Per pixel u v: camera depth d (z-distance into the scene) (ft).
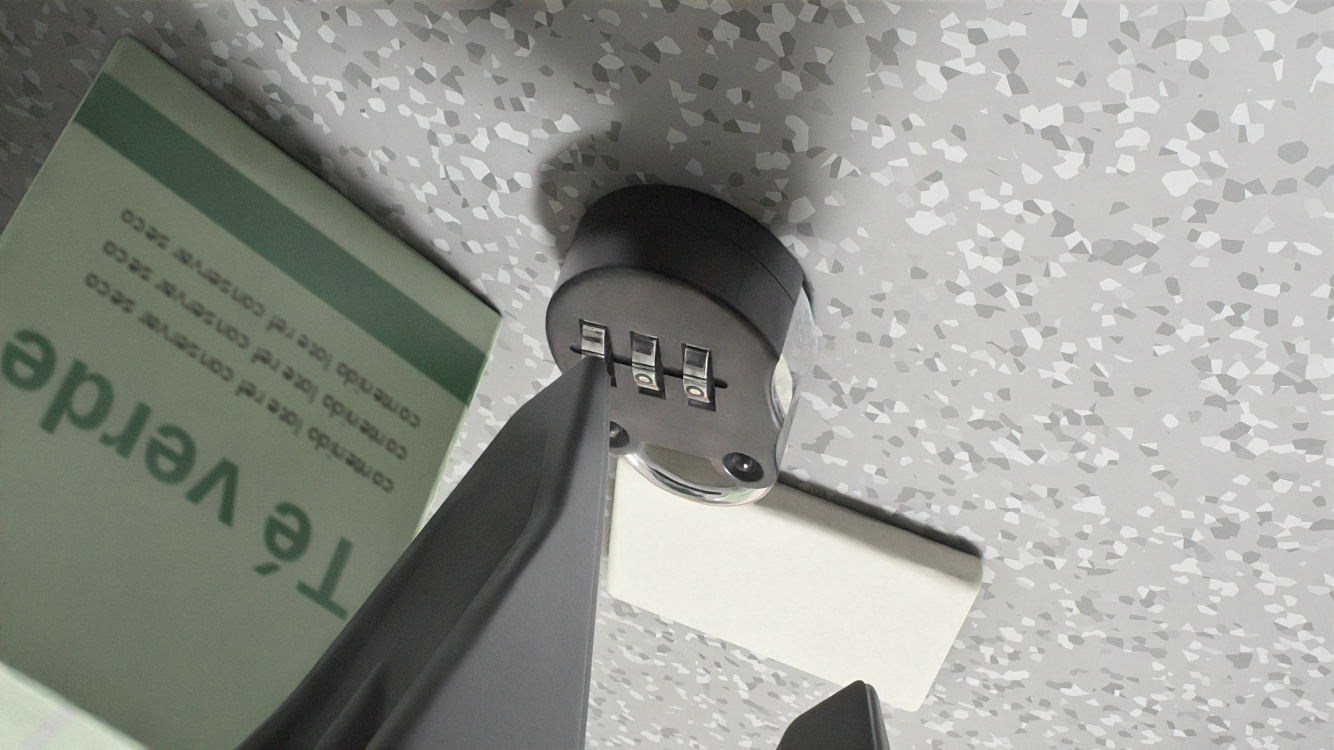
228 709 0.636
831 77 0.574
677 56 0.593
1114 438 0.676
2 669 0.595
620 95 0.620
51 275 0.645
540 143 0.658
